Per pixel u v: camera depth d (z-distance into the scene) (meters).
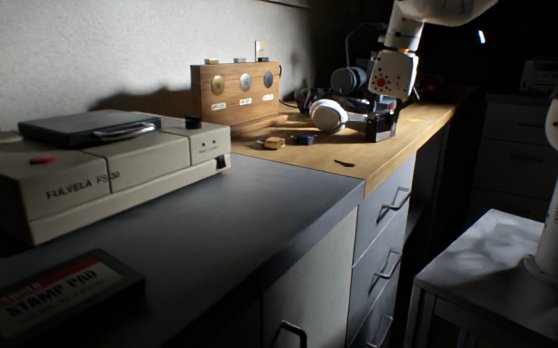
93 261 0.358
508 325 0.526
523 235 0.763
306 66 1.631
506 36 10.532
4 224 0.422
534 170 1.909
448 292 0.582
